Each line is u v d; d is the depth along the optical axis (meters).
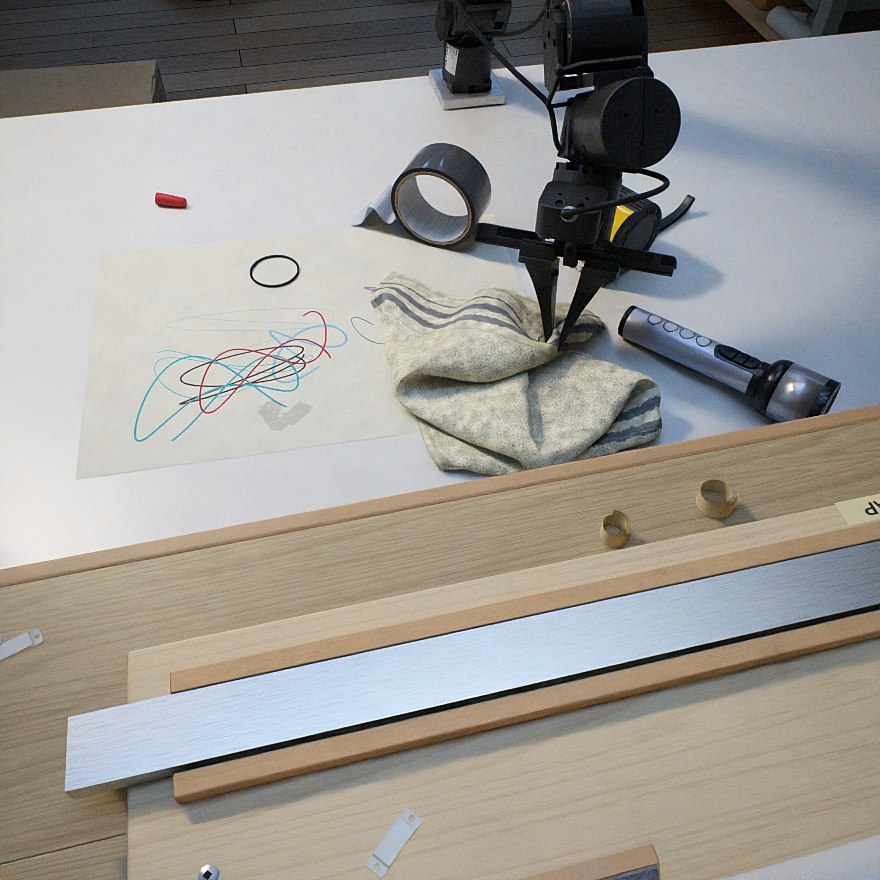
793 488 0.448
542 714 0.344
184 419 0.714
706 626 0.364
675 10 2.886
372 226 0.893
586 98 0.627
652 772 0.334
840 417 0.481
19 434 0.702
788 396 0.684
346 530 0.427
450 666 0.351
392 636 0.362
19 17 2.791
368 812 0.323
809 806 0.326
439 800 0.326
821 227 0.902
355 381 0.746
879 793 0.330
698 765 0.336
